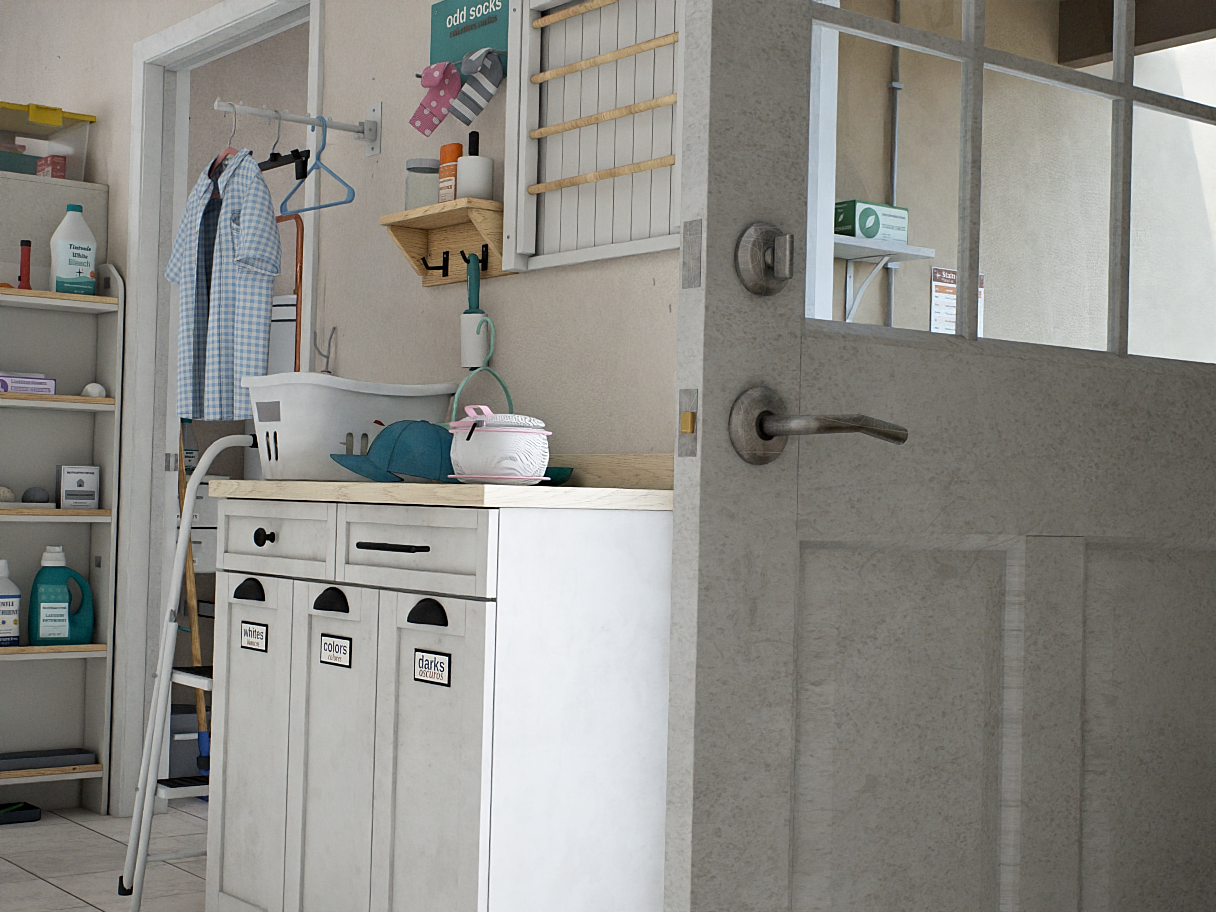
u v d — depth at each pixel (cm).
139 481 471.4
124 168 482.9
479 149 341.2
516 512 259.4
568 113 316.8
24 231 476.4
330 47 390.9
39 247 478.8
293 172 578.9
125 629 469.5
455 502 260.9
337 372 383.3
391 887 275.6
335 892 290.2
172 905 372.0
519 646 259.6
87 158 504.9
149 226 473.4
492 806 256.6
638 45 295.7
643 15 300.3
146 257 472.8
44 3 537.2
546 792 262.5
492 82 331.7
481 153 340.6
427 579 269.4
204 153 559.8
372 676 281.5
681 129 284.8
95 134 500.7
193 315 359.1
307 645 299.5
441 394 328.7
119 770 468.9
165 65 474.9
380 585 280.6
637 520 273.3
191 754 520.5
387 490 276.7
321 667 296.7
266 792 311.1
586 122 306.9
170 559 476.7
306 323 392.6
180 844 435.3
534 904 261.1
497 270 331.5
